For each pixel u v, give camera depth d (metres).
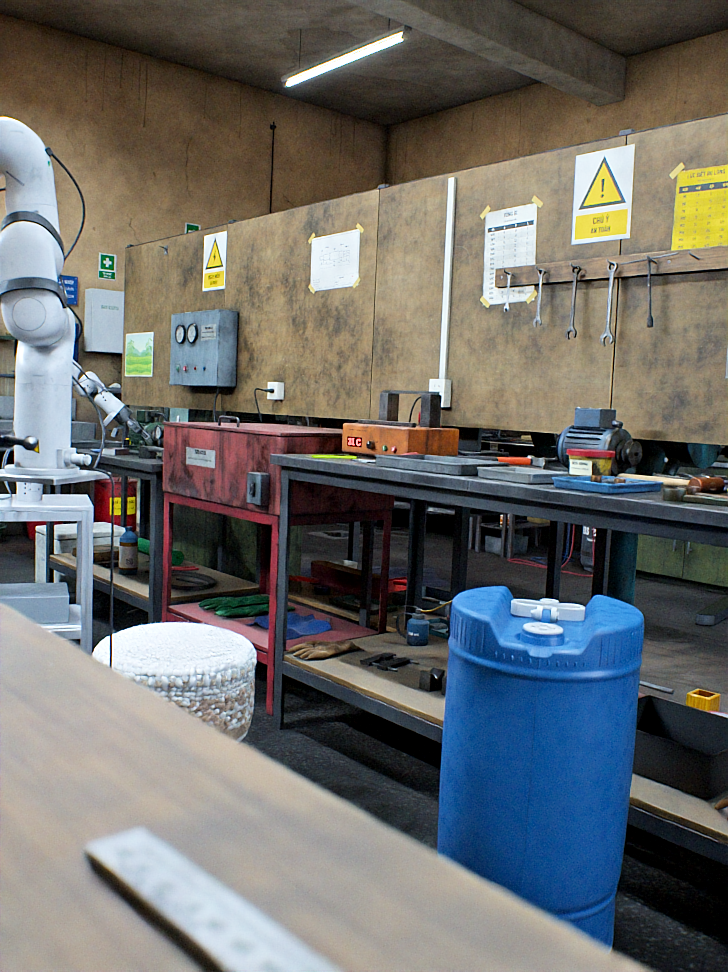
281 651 2.750
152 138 6.589
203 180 6.898
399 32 5.157
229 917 0.194
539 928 0.203
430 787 2.395
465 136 7.313
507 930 0.201
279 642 2.757
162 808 0.255
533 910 0.211
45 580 4.578
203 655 2.100
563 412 2.682
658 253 2.403
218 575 4.028
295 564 4.735
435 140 7.575
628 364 2.507
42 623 3.307
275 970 0.176
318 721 2.859
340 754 2.597
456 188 2.988
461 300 2.985
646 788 1.866
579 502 1.864
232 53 6.401
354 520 3.034
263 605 3.432
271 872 0.223
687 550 5.261
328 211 3.511
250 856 0.230
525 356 2.786
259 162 7.207
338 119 7.673
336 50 6.274
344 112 7.653
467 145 7.299
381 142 8.005
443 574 5.457
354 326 3.408
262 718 2.863
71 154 6.209
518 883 1.535
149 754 0.293
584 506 1.855
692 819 1.725
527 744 1.511
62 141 6.158
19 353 1.545
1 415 6.049
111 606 1.577
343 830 0.247
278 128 7.290
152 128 6.581
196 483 3.193
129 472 3.619
